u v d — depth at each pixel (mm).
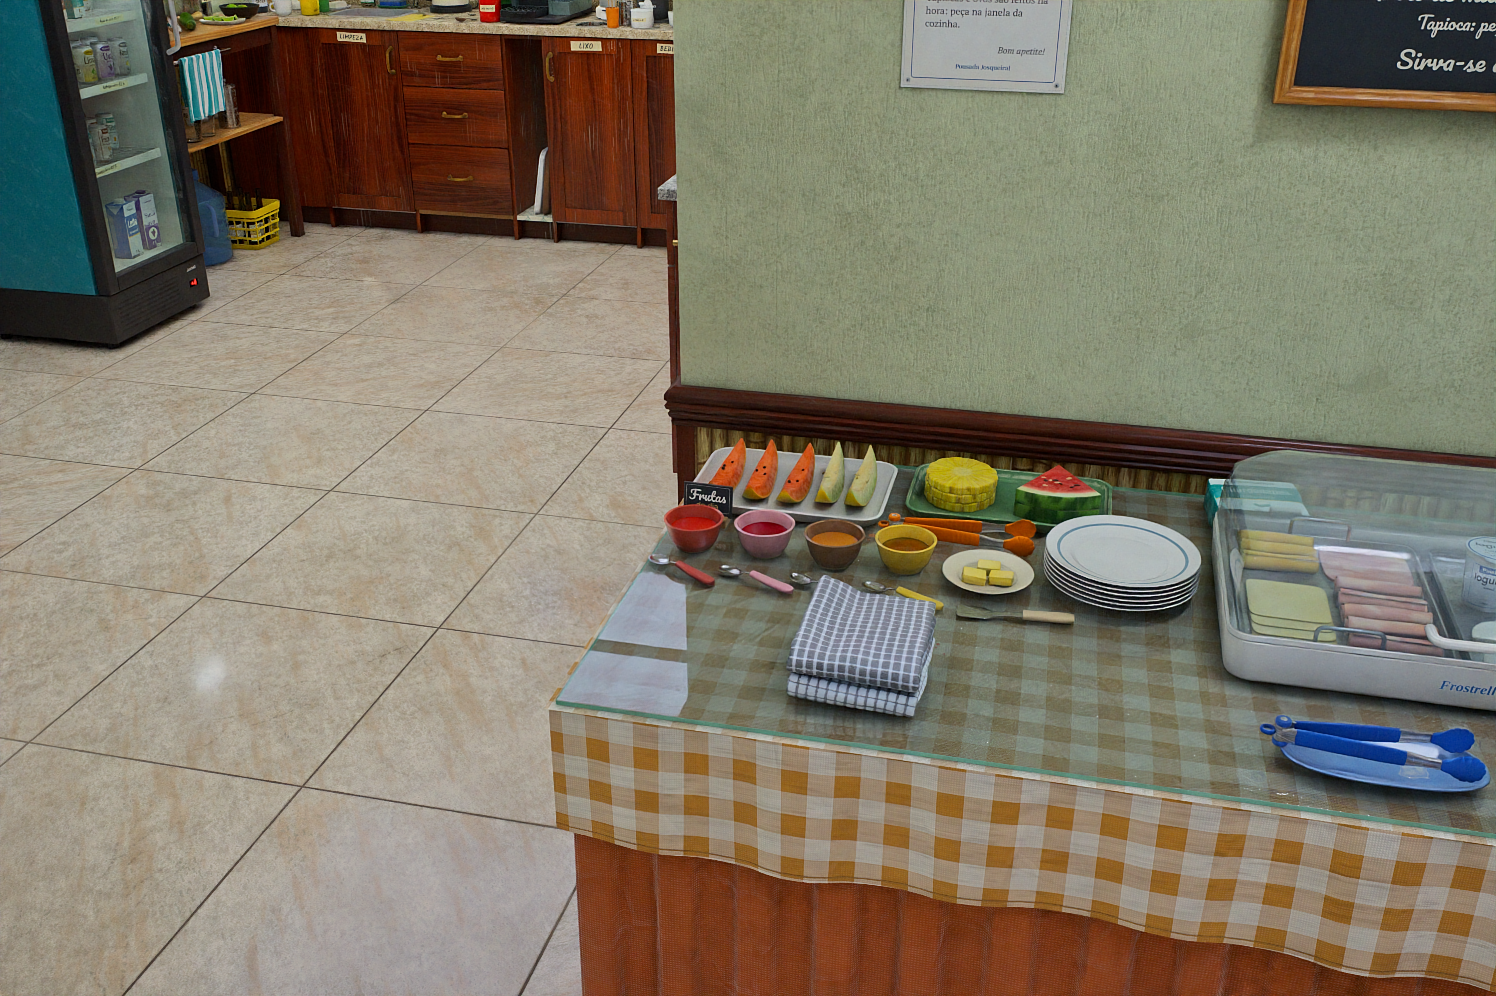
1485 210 1816
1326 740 1431
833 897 1584
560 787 1600
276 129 6013
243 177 6356
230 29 5537
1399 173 1821
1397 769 1437
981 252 1993
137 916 2363
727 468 2053
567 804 1607
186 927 2340
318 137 6186
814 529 1857
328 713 2899
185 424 4284
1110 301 1979
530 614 3261
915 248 2014
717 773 1537
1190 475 2053
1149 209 1914
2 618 3243
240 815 2602
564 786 1597
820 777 1499
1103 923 1510
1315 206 1862
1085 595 1718
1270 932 1452
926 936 1579
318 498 3817
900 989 1619
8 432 4227
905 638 1542
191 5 5724
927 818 1490
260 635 3176
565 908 2380
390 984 2225
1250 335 1953
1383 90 1765
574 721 1554
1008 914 1540
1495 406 1915
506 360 4793
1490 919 1383
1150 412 2032
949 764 1462
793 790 1513
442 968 2256
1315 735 1434
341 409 4393
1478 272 1849
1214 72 1823
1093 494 1921
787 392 2155
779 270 2076
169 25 5274
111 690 2976
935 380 2090
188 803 2634
